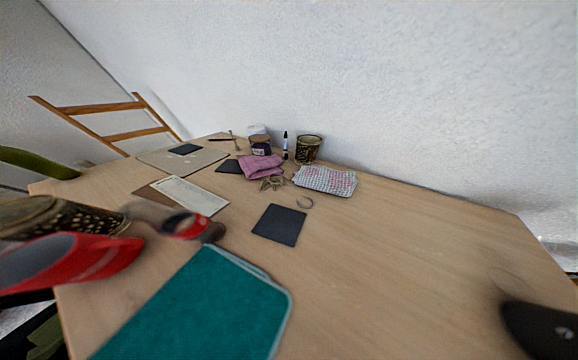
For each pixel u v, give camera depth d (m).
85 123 0.932
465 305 0.176
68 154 0.950
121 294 0.177
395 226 0.268
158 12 0.375
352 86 0.284
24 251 0.152
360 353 0.143
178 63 0.492
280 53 0.303
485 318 0.166
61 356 0.271
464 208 0.311
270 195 0.330
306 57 0.285
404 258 0.220
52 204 0.172
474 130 0.243
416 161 0.337
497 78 0.191
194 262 0.201
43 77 0.740
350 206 0.308
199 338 0.144
